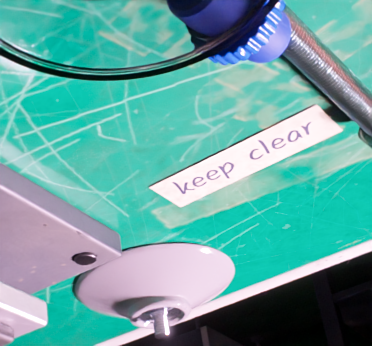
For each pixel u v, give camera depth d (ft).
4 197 1.060
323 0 0.903
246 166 1.152
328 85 0.958
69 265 1.237
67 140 1.046
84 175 1.117
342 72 0.958
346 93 0.975
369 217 1.335
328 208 1.291
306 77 1.010
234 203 1.236
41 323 1.008
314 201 1.266
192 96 1.009
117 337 1.597
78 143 1.055
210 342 7.629
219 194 1.209
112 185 1.147
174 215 1.240
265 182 1.199
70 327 1.523
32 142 1.039
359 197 1.276
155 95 0.997
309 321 8.885
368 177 1.230
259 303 8.295
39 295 1.396
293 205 1.267
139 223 1.245
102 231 1.212
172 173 1.144
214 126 1.067
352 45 0.973
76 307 1.456
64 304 1.439
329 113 1.080
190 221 1.262
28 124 1.008
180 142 1.085
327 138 1.128
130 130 1.048
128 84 0.973
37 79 0.942
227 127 1.073
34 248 1.179
